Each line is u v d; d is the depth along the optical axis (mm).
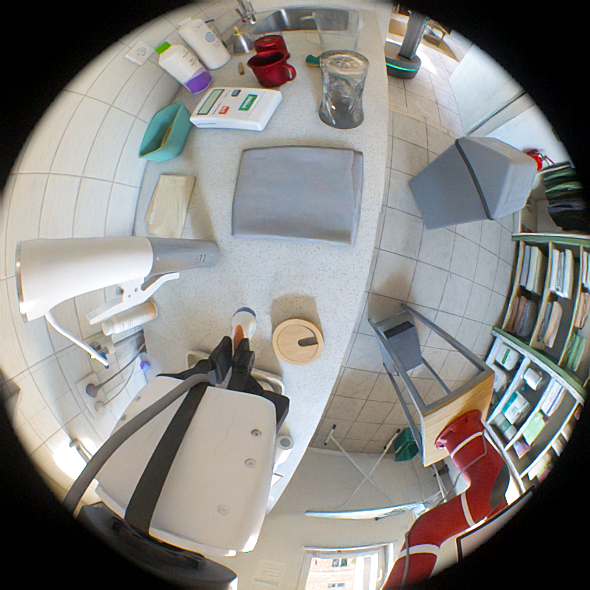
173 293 395
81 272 92
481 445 223
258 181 298
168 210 344
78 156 119
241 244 341
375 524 665
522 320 695
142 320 366
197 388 102
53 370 146
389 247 1098
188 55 115
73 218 181
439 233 1001
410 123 818
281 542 545
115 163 234
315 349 343
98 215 251
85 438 183
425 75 545
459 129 696
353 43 149
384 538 477
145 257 175
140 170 323
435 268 1061
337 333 348
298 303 347
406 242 1067
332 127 258
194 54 172
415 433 609
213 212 335
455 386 1207
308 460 1464
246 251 342
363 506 896
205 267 364
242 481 53
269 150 281
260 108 236
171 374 127
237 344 174
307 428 420
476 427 295
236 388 118
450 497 651
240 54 202
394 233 1070
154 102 220
